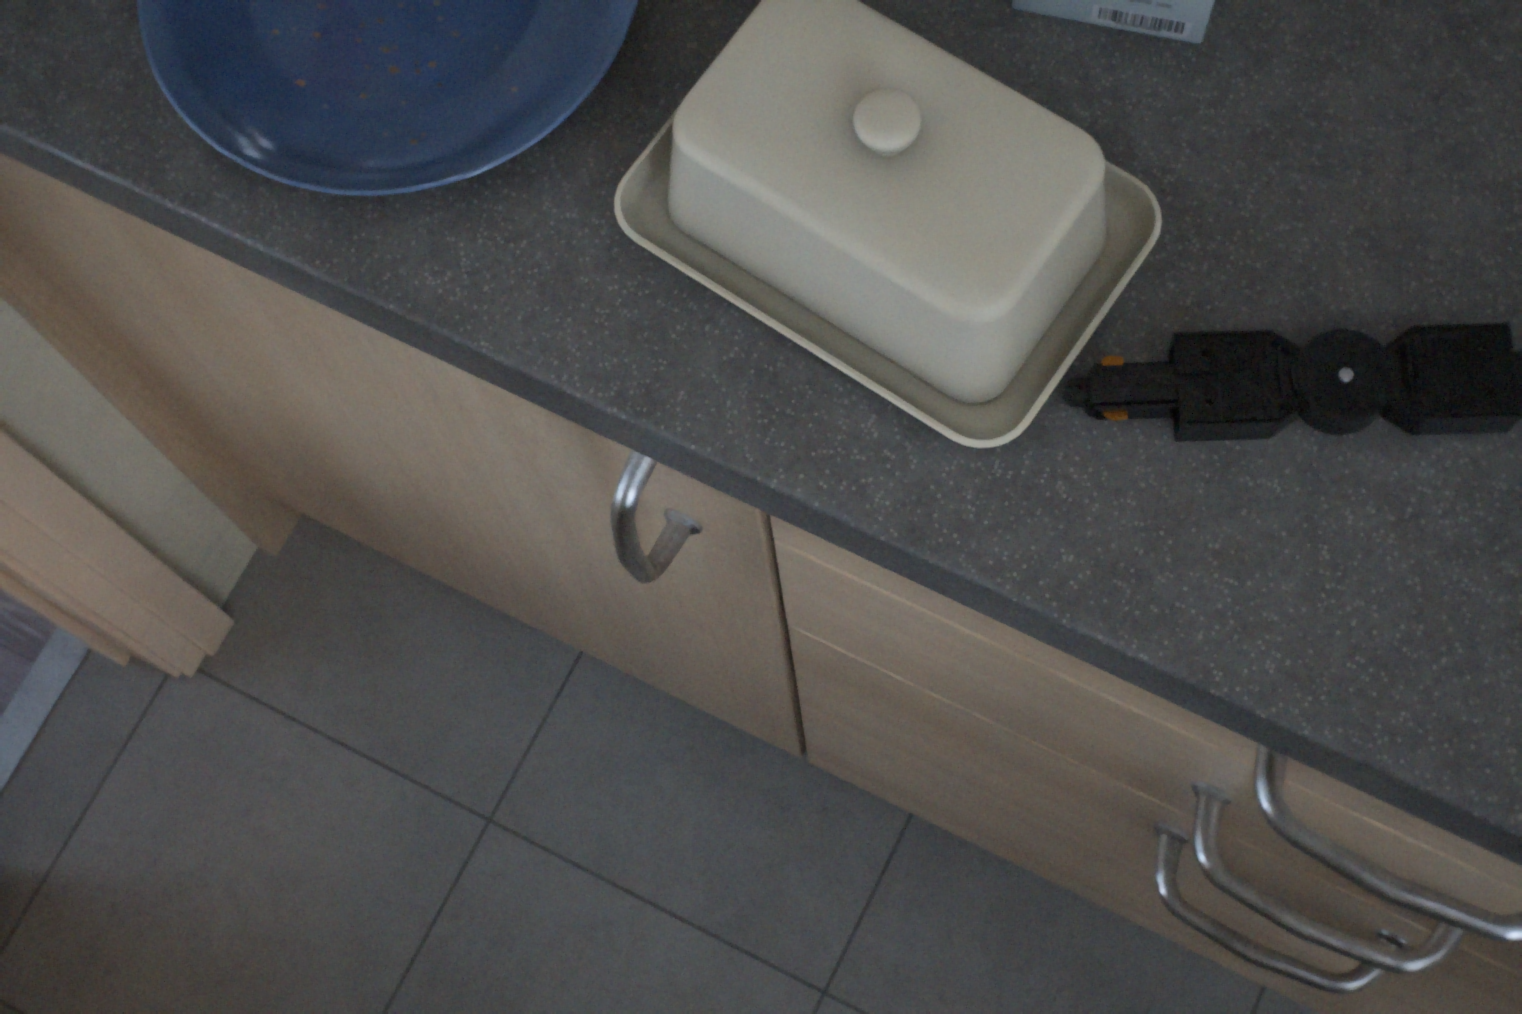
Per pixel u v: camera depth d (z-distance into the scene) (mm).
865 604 931
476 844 1585
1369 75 745
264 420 1242
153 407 1364
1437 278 718
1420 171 732
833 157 671
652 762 1599
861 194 666
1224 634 681
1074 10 751
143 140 762
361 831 1593
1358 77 745
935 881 1558
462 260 740
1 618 1664
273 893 1581
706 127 677
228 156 739
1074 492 700
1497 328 692
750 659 1189
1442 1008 1146
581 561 1164
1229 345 697
